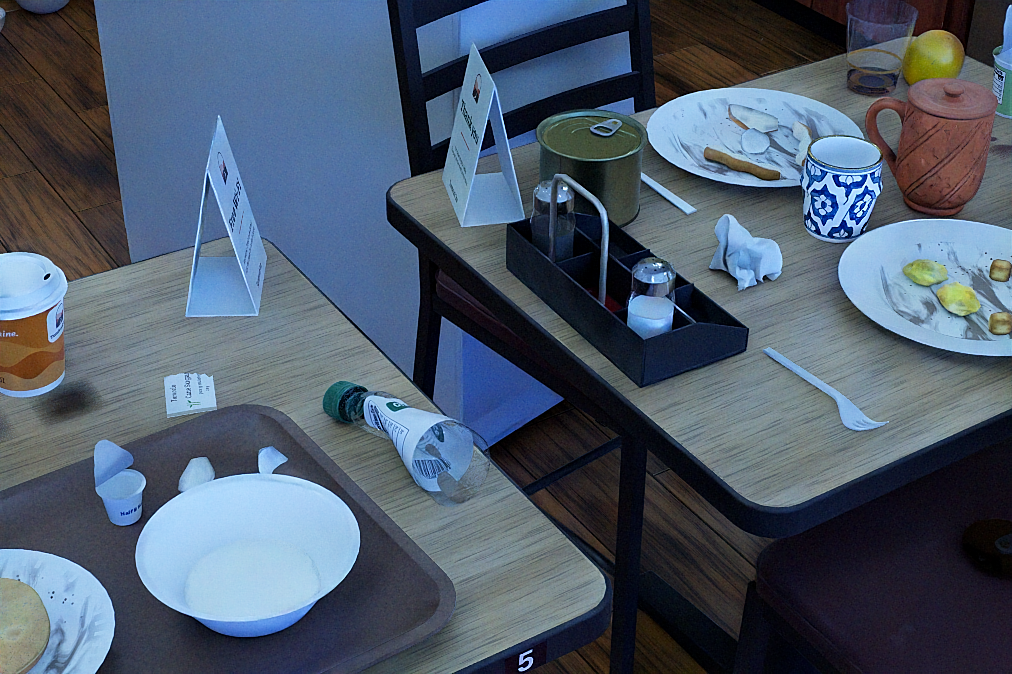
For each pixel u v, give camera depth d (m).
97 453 1.158
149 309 1.427
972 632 1.469
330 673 1.037
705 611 2.175
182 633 1.089
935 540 1.573
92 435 1.274
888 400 1.327
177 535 1.126
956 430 1.295
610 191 1.527
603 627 1.134
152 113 2.567
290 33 2.224
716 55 3.694
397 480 1.233
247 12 2.274
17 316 1.258
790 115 1.748
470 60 1.560
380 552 1.148
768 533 1.221
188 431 1.250
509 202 1.593
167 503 1.130
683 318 1.349
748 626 1.609
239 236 1.407
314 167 2.314
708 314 1.416
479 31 2.004
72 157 3.235
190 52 2.418
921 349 1.390
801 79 1.845
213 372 1.348
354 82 2.168
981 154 1.542
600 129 1.562
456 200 1.576
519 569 1.151
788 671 1.883
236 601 1.103
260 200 2.449
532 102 2.140
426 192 1.611
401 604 1.111
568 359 1.381
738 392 1.334
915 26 3.401
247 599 1.105
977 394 1.336
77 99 3.456
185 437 1.247
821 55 3.702
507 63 2.015
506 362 2.339
